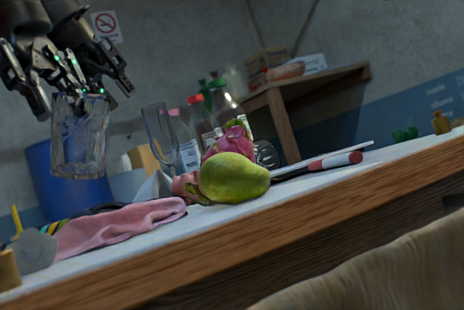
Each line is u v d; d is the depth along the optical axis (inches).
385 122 145.63
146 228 25.07
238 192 24.01
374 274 17.58
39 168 131.24
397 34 134.25
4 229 139.33
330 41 156.11
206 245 17.96
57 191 130.11
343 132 161.37
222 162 24.14
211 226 18.33
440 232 19.22
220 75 176.07
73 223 27.14
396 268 18.00
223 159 24.26
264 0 177.89
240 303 20.29
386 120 145.12
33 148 131.48
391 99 141.62
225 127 29.37
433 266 18.71
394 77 138.90
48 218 132.11
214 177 24.06
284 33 173.47
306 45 165.75
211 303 19.78
